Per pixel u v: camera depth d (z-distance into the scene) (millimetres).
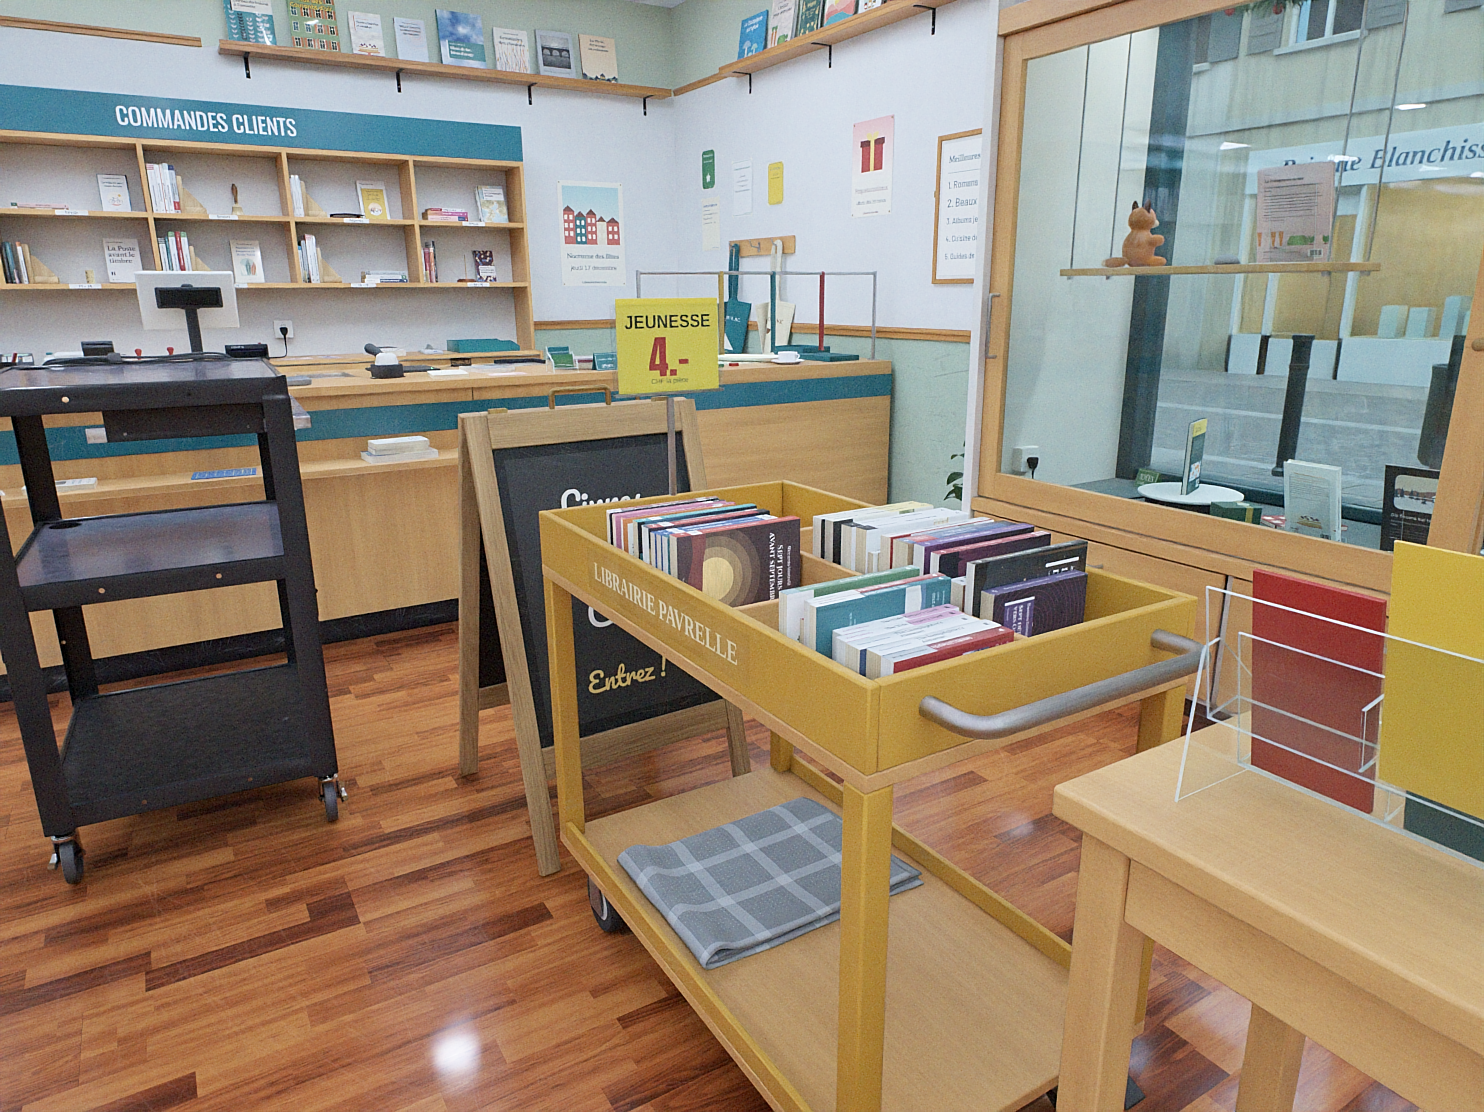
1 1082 1550
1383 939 646
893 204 4365
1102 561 2949
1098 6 2691
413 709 2922
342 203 5057
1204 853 746
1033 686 1097
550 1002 1715
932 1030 1393
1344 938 648
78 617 2489
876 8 4087
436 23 5090
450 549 3598
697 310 1804
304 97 4871
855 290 4683
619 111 5731
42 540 2245
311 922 1938
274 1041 1631
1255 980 737
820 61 4653
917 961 1536
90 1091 1531
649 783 2474
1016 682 1080
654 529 1424
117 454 2974
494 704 2461
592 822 1944
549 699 2105
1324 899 689
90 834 2259
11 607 1859
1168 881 792
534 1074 1558
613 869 1786
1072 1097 914
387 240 5211
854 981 1064
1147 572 2818
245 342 4967
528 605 2088
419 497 3494
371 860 2148
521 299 5530
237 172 4782
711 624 1228
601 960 1822
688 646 1295
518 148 5210
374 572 3470
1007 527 1409
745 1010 1434
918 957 1545
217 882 2072
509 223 5278
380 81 5034
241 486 3180
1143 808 811
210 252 4798
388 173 5140
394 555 3494
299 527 2074
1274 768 829
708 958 1510
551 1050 1607
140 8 4450
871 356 4504
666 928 1620
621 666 2200
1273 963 722
